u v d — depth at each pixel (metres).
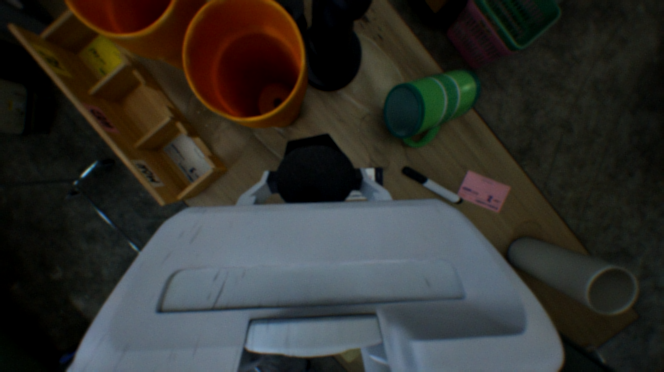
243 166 0.292
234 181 0.294
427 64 0.278
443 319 0.053
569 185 1.215
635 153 1.195
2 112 0.995
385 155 0.290
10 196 1.237
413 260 0.072
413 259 0.071
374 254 0.073
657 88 1.160
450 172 0.292
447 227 0.083
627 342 1.310
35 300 1.301
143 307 0.059
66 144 1.206
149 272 0.068
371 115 0.285
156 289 0.063
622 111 1.173
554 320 0.313
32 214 1.248
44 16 0.268
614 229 1.239
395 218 0.088
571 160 1.201
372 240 0.078
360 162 0.291
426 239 0.078
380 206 0.094
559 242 0.301
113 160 1.200
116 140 0.234
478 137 0.287
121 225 1.252
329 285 0.066
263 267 0.071
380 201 0.099
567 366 0.237
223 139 0.289
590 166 1.204
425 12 1.125
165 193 0.245
